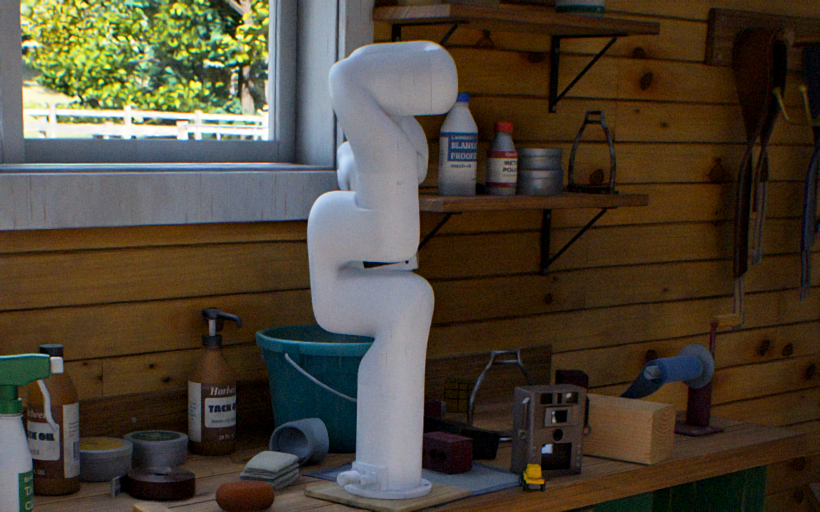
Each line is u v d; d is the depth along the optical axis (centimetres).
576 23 283.0
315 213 218.1
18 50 239.8
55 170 239.9
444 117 293.7
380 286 217.9
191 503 222.1
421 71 211.2
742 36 343.7
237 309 269.0
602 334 338.2
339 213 216.1
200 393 251.3
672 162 343.3
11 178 233.1
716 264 361.7
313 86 278.1
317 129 278.9
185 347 263.1
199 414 252.2
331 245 218.0
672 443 258.2
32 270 240.5
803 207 363.7
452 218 300.3
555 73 310.7
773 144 369.8
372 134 208.9
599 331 337.3
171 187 252.8
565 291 327.0
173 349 261.5
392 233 213.6
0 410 190.6
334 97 211.2
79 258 245.8
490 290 311.4
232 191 261.2
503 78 302.4
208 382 250.6
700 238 355.6
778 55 342.7
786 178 374.4
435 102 212.9
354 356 251.4
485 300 311.0
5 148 241.5
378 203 212.3
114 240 249.5
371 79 211.0
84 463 233.2
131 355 257.2
